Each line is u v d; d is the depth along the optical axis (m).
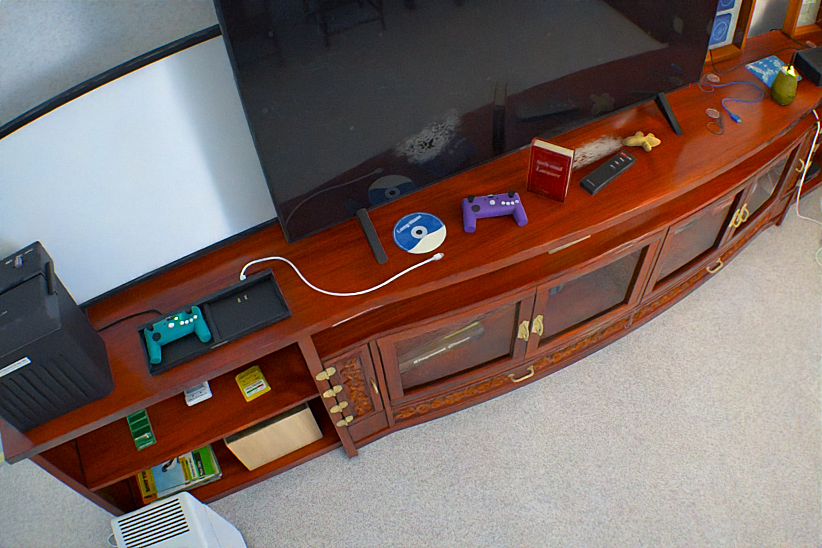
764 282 2.253
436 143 1.358
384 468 1.919
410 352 1.688
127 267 1.317
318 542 1.776
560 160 1.374
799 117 1.657
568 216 1.447
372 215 1.477
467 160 1.447
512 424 1.988
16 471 1.891
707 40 1.534
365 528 1.801
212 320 1.297
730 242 2.073
